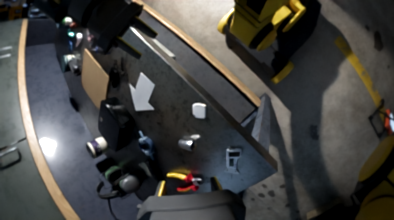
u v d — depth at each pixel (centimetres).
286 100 102.8
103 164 71.1
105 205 55.2
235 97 98.9
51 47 91.1
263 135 47.7
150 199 13.3
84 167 61.7
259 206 137.4
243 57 109.5
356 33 61.9
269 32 45.8
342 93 79.9
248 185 36.8
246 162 35.4
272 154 117.9
